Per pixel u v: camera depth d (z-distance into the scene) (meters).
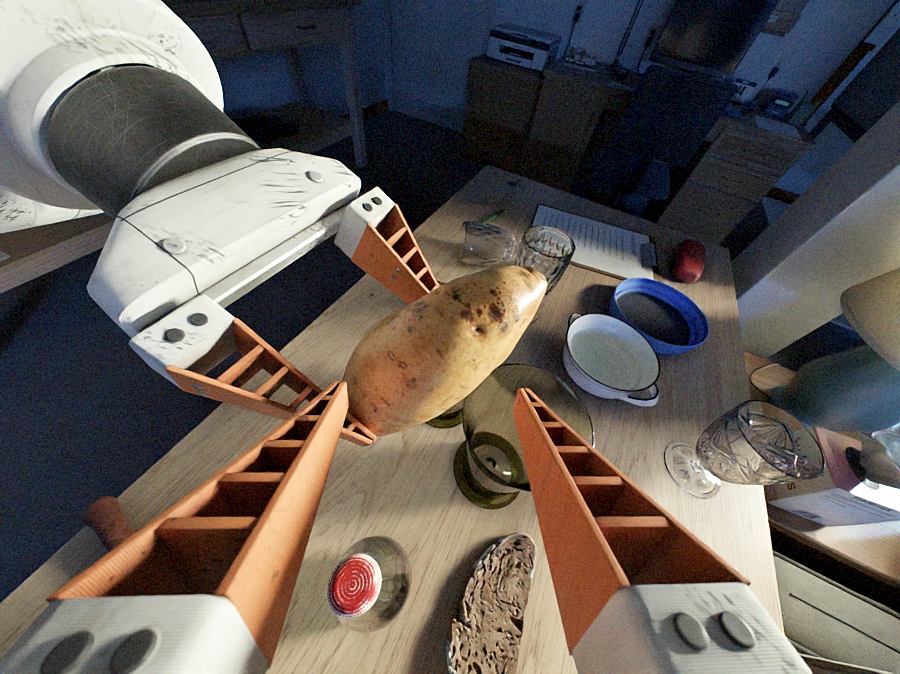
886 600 0.604
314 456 0.079
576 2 2.099
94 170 0.098
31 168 0.107
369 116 2.986
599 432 0.457
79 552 0.309
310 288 1.562
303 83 2.178
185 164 0.106
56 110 0.093
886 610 0.491
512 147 2.422
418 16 2.544
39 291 1.356
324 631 0.296
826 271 0.652
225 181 0.113
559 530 0.074
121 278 0.090
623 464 0.432
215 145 0.109
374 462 0.394
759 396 0.728
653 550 0.067
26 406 1.071
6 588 0.804
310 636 0.293
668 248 0.792
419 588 0.324
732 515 0.409
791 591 0.478
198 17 1.183
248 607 0.051
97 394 1.124
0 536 0.862
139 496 0.342
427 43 2.643
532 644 0.309
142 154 0.097
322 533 0.342
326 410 0.090
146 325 0.100
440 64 2.705
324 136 1.979
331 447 0.094
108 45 0.096
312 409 0.093
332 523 0.349
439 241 0.691
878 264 0.609
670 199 2.111
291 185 0.127
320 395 0.097
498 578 0.328
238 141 0.116
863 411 0.568
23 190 0.110
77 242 1.185
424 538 0.351
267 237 0.119
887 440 0.696
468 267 0.649
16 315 1.274
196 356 0.101
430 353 0.111
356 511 0.359
